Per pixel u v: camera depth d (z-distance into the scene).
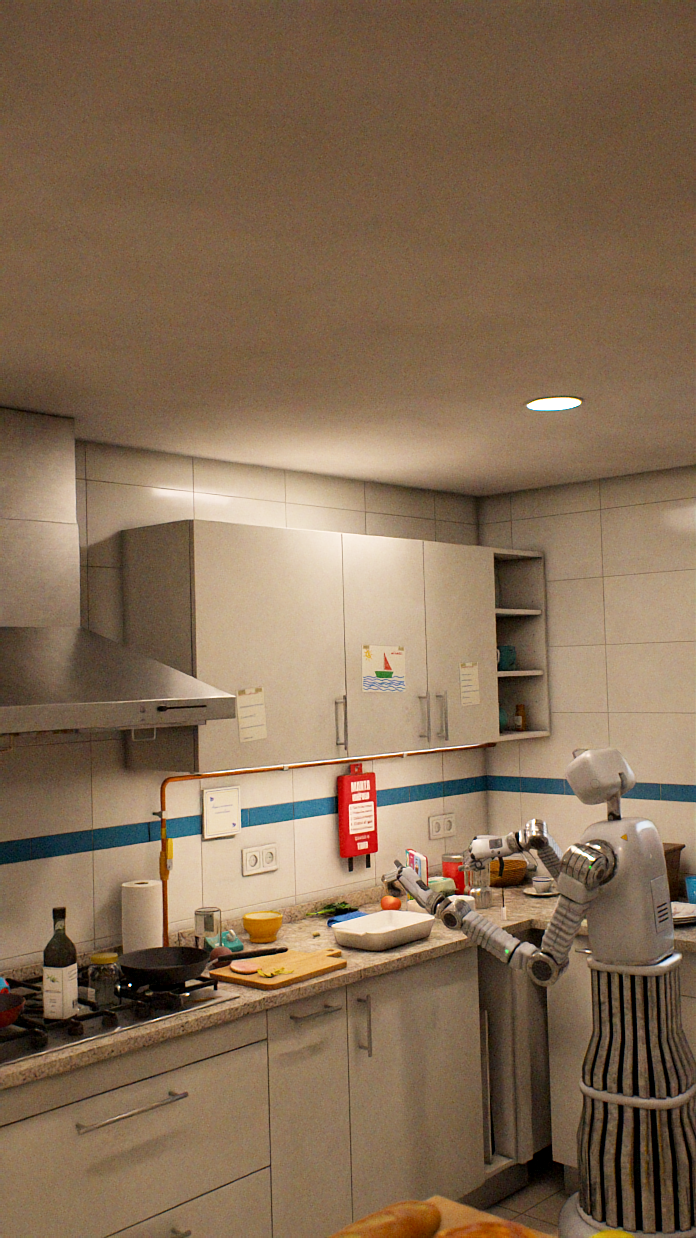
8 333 2.382
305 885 4.042
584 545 4.516
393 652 3.925
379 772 4.341
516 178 1.694
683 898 4.179
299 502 4.112
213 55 1.334
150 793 3.591
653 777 4.310
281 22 1.270
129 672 3.066
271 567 3.546
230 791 3.798
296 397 3.006
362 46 1.324
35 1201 2.595
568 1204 3.321
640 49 1.347
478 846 3.632
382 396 3.021
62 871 3.356
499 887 4.484
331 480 4.234
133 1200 2.780
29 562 3.047
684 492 4.242
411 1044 3.516
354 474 4.211
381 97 1.443
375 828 4.237
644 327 2.465
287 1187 3.132
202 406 3.077
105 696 2.923
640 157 1.635
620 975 3.228
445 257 2.011
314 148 1.578
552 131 1.548
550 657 4.612
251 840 3.876
